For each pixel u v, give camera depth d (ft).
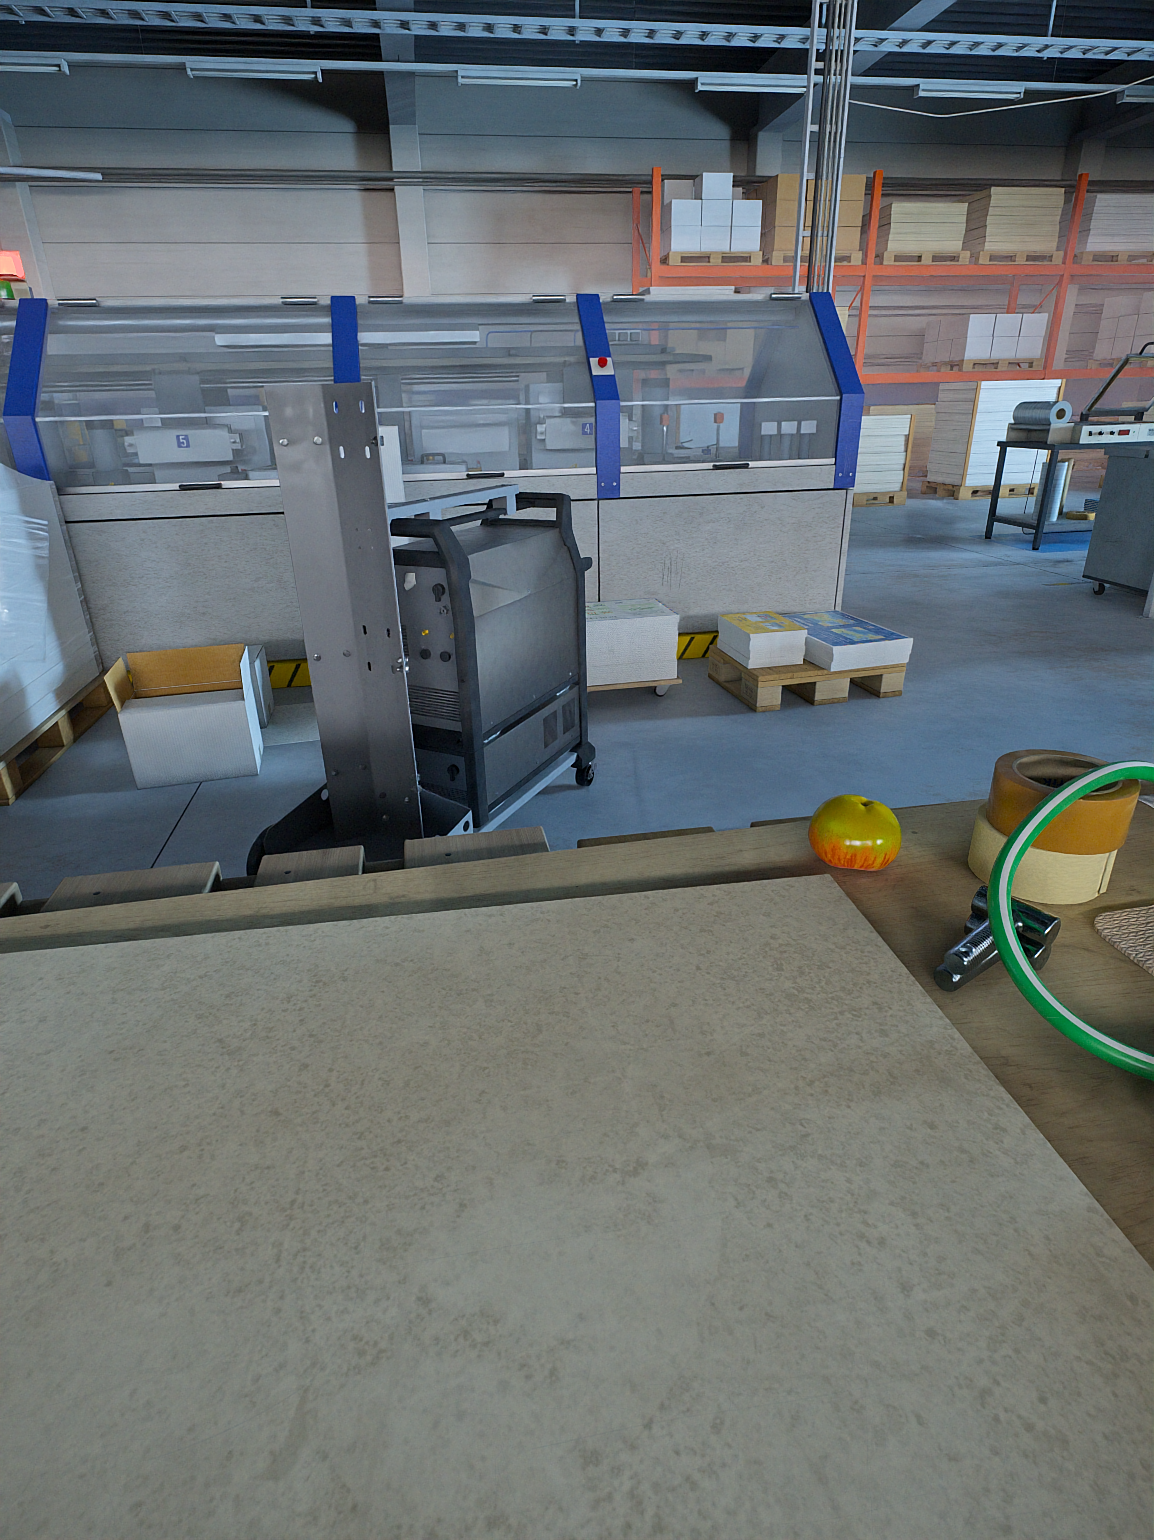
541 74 27.668
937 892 2.370
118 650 11.263
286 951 2.132
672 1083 1.689
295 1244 1.384
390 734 6.339
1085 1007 1.914
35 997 1.988
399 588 6.361
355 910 2.357
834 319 12.006
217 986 2.009
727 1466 1.081
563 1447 1.105
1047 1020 1.806
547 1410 1.146
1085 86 30.509
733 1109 1.623
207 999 1.966
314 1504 1.055
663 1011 1.888
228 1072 1.747
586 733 8.365
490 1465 1.089
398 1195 1.465
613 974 2.015
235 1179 1.503
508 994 1.956
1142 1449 1.087
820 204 14.010
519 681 7.009
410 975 2.030
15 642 8.928
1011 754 2.442
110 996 1.984
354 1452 1.106
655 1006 1.905
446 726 6.666
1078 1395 1.148
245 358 11.539
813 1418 1.130
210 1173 1.517
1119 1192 1.472
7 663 8.698
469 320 11.384
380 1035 1.839
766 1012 1.877
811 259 14.309
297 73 26.829
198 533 10.849
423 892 2.436
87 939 2.259
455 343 11.178
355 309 11.172
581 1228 1.398
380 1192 1.471
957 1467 1.074
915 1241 1.362
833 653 10.179
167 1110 1.656
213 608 11.249
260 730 10.200
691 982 1.980
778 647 10.457
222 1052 1.802
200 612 11.242
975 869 2.445
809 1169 1.493
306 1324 1.262
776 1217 1.408
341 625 6.064
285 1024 1.879
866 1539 1.009
